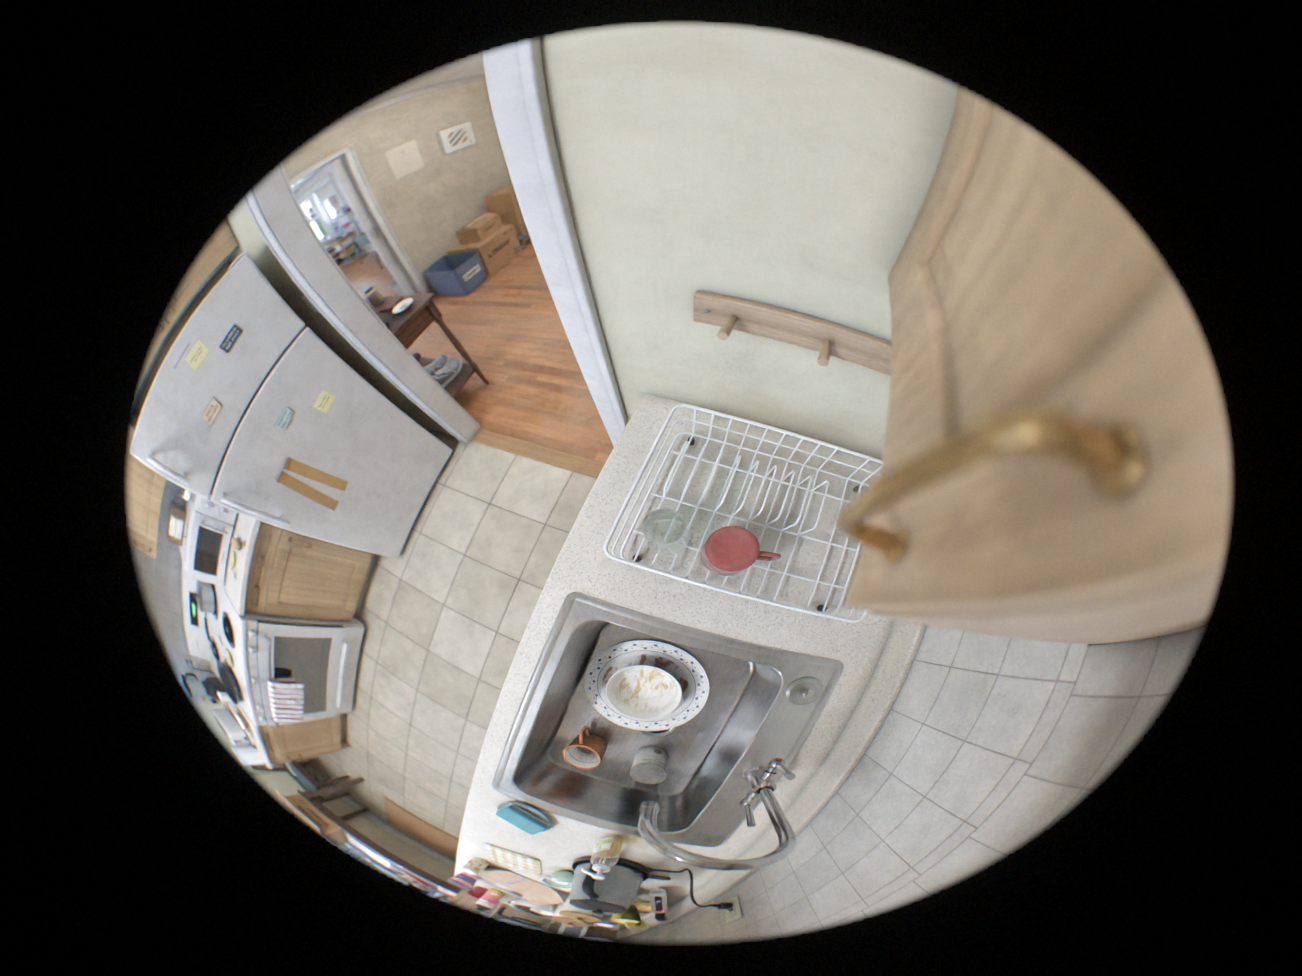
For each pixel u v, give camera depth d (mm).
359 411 1029
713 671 740
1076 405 60
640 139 205
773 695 566
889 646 560
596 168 255
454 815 900
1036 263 68
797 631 600
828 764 462
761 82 95
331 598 1145
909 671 469
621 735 675
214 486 427
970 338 138
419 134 748
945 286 173
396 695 1241
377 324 889
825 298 387
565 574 642
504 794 439
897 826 187
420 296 1159
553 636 596
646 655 743
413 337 1218
